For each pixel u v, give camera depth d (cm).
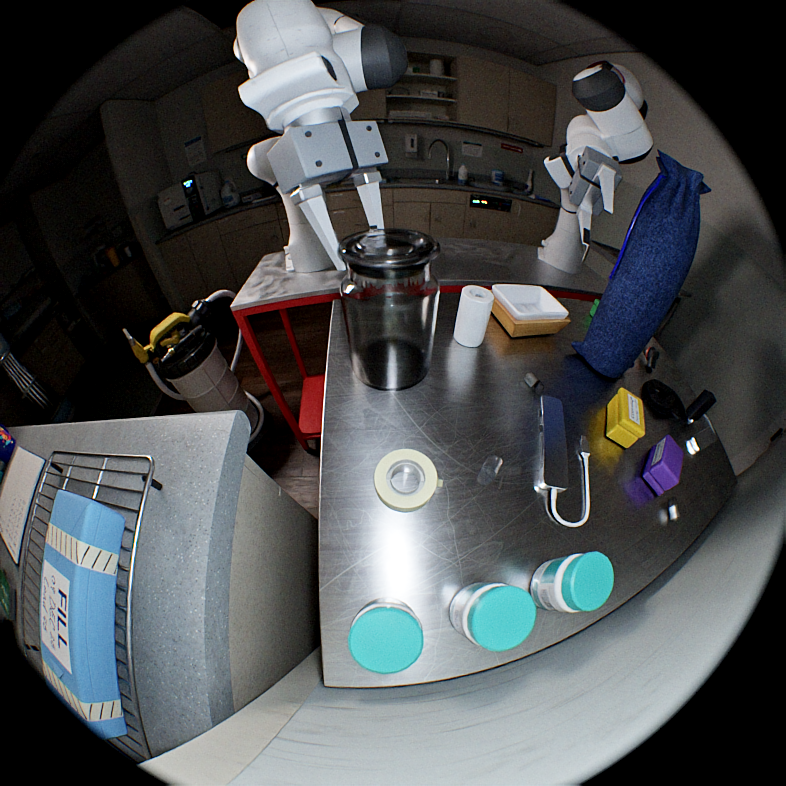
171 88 63.9
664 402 23.5
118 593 11.2
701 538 12.8
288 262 70.2
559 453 22.2
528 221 167.0
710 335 51.0
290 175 16.4
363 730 7.4
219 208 169.1
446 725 7.1
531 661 12.9
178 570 14.1
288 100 10.5
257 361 73.6
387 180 168.0
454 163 172.5
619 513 17.6
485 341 34.9
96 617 6.3
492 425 26.3
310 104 11.9
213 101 84.0
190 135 115.7
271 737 5.3
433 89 112.5
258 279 66.5
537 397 28.2
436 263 65.2
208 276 190.7
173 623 11.0
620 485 19.5
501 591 11.6
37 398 94.2
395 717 9.0
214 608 13.5
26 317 99.6
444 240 79.2
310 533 48.8
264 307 59.9
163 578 13.4
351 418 27.9
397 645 10.2
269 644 20.8
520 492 21.3
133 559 11.9
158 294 201.0
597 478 20.7
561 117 90.8
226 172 158.6
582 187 21.7
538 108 94.7
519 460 23.4
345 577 17.9
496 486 22.0
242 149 144.5
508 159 161.3
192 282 191.4
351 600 16.6
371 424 27.3
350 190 151.6
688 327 66.0
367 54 10.9
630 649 6.2
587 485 20.1
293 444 123.3
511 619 10.3
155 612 11.2
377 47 10.0
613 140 15.0
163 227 154.8
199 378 85.4
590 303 43.4
